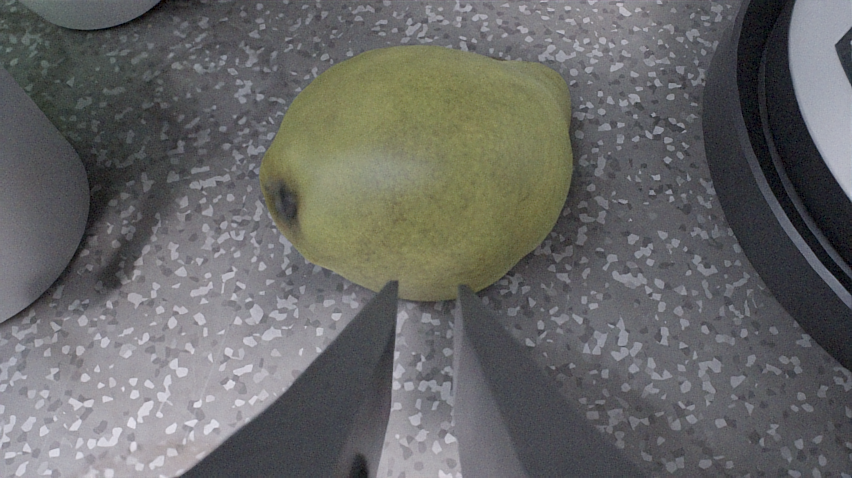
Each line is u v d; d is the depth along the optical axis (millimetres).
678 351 179
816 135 168
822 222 172
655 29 226
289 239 156
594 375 176
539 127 145
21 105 164
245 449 71
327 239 140
